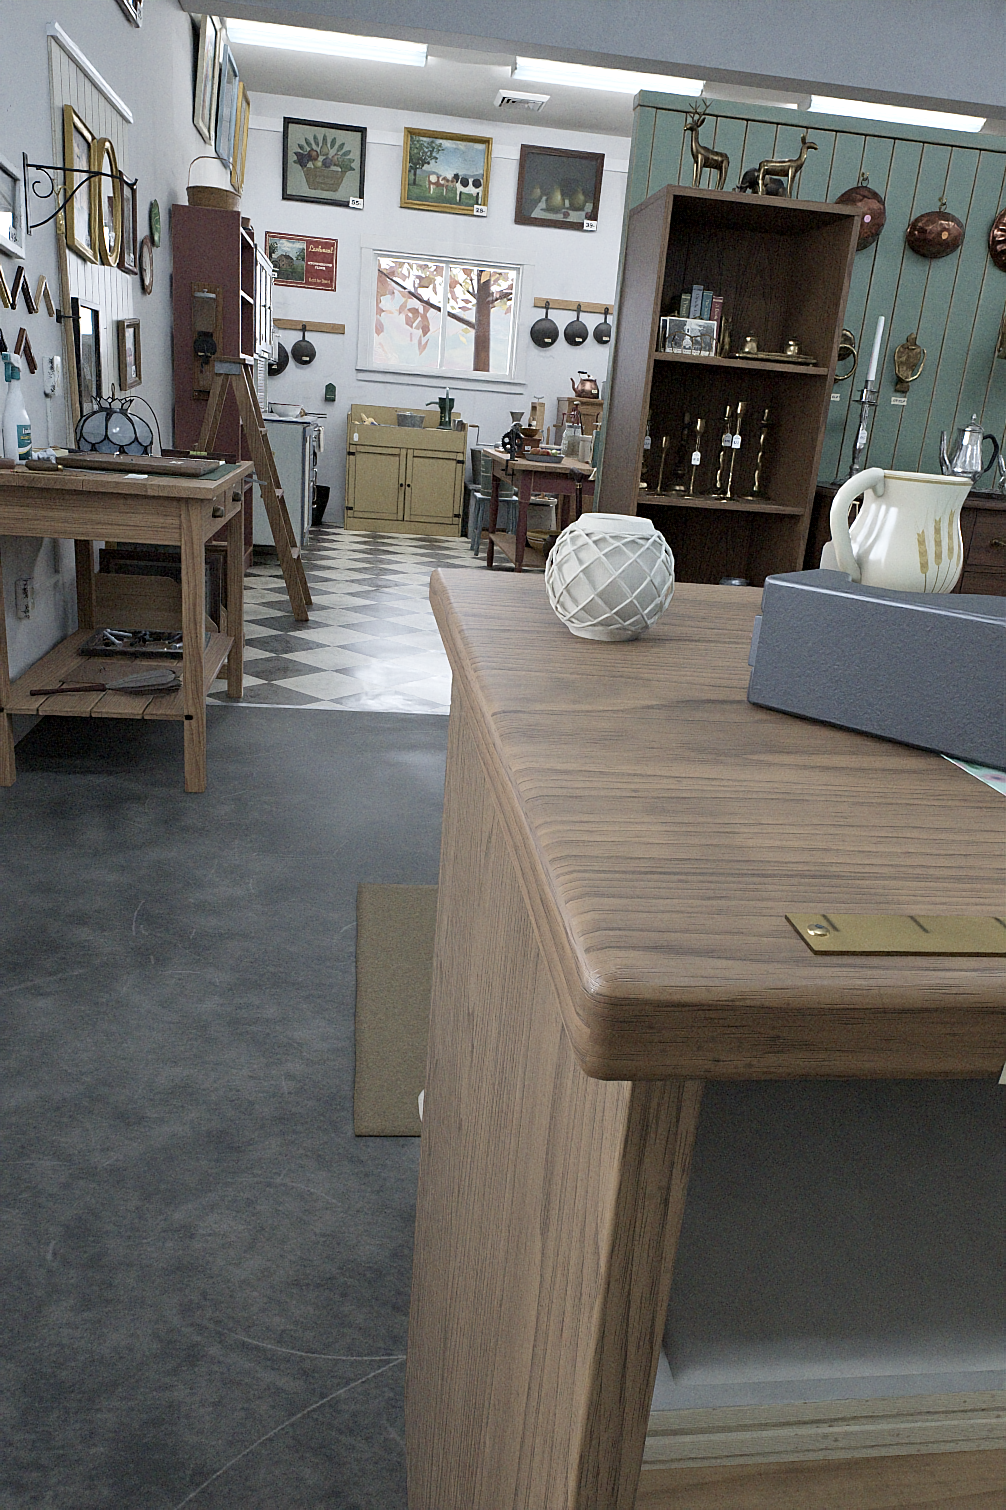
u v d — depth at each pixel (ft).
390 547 25.345
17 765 9.575
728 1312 1.444
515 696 1.570
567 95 23.982
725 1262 1.530
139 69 14.499
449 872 2.604
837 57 18.349
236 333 17.551
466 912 2.209
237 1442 3.625
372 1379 3.898
